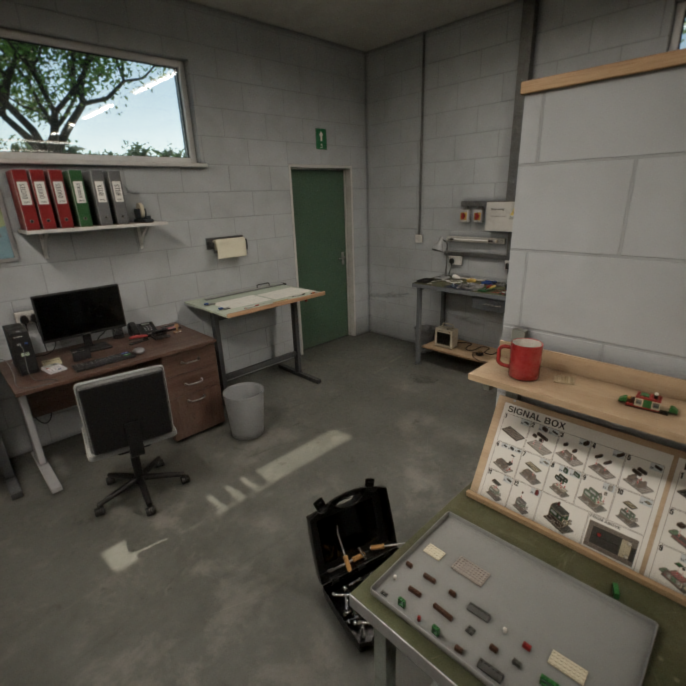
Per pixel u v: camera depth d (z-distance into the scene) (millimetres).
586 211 1066
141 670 1670
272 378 4316
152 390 2300
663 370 1036
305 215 4666
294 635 1783
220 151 3731
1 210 2772
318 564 1998
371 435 3238
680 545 975
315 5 3451
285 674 1639
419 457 2950
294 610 1891
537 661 834
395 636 900
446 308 4733
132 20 3068
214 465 2939
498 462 1276
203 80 3503
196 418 3264
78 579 2084
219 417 3409
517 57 3596
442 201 4434
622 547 1042
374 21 3813
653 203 967
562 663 825
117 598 1977
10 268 2876
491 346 4457
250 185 4004
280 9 3503
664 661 829
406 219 4810
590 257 1086
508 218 3870
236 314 3271
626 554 1034
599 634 880
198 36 3405
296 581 2033
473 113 3976
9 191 2789
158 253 3542
